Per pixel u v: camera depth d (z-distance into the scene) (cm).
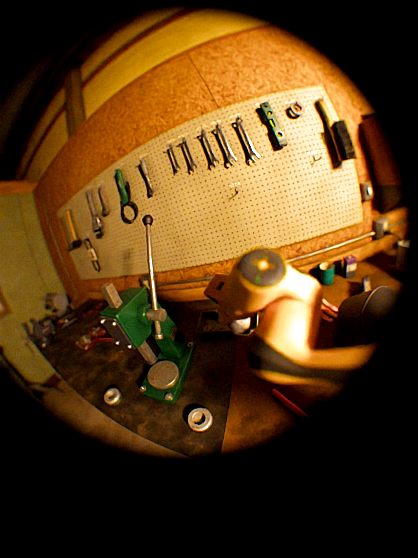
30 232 133.1
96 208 96.7
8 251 102.4
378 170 33.1
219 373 35.8
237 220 68.0
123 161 80.9
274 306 18.1
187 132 65.3
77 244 106.7
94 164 92.8
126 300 34.9
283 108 46.5
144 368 44.7
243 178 62.6
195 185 70.8
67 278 147.5
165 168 73.6
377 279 31.8
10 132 137.8
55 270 155.4
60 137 122.9
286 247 64.8
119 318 29.0
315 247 58.9
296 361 10.1
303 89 39.2
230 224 69.6
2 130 123.1
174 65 57.7
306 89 38.5
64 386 89.4
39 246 141.8
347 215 46.8
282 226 61.1
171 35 60.3
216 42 45.5
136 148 76.2
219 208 69.6
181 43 61.4
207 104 60.4
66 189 110.6
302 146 48.7
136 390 34.4
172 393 29.8
